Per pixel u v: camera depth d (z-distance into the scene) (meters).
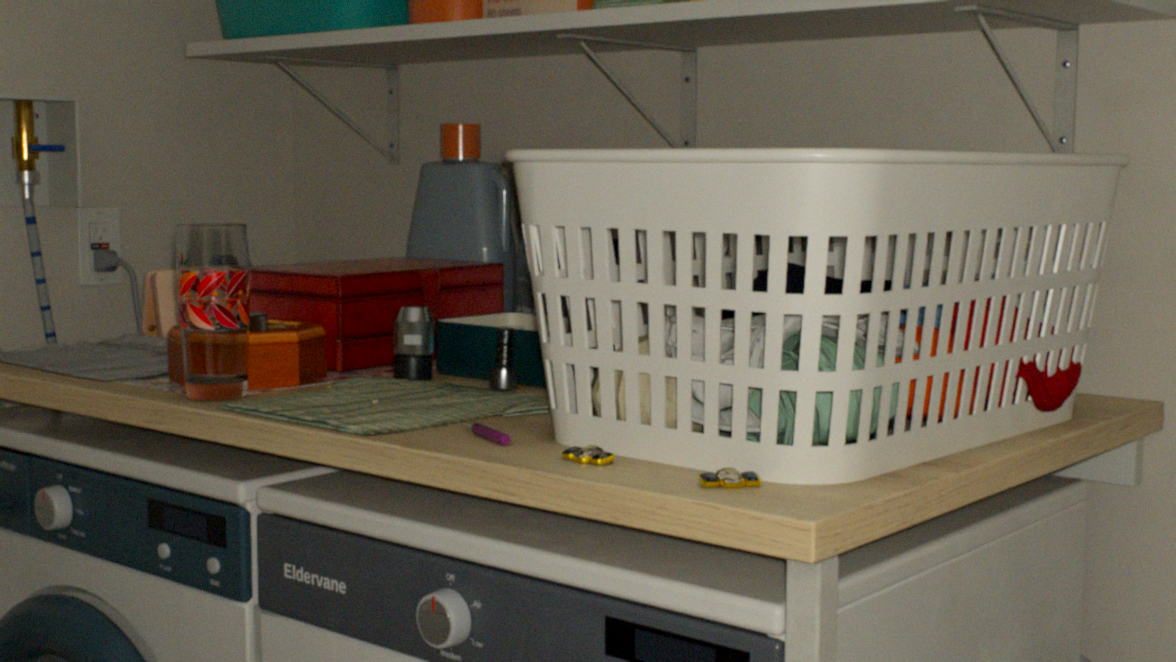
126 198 2.174
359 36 1.850
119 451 1.591
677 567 1.142
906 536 1.242
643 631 1.122
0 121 2.008
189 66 2.239
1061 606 1.446
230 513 1.451
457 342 1.671
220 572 1.470
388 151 2.246
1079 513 1.463
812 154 1.046
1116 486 1.571
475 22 1.720
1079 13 1.440
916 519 1.114
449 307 1.837
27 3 2.032
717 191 1.105
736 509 1.039
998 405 1.320
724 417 1.206
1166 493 1.538
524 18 1.670
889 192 1.083
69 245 2.109
